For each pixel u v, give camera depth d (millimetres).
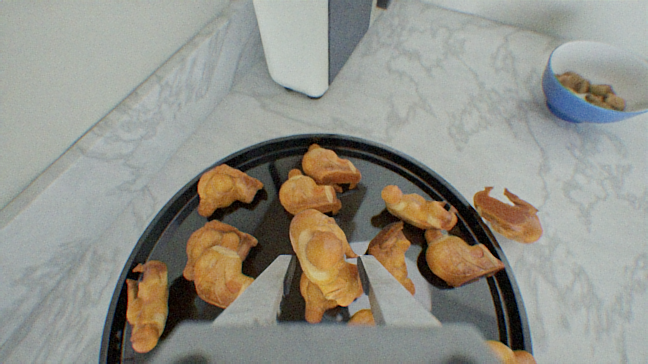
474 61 405
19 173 222
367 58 412
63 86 226
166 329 245
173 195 286
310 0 247
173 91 300
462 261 241
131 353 237
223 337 51
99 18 229
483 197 256
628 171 317
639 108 310
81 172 246
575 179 313
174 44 300
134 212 303
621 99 323
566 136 341
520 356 203
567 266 269
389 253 232
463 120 355
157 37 280
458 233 282
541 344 239
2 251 216
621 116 292
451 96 374
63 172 234
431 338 51
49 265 254
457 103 368
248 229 287
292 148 333
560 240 281
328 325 55
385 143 340
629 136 339
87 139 250
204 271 231
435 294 255
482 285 258
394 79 391
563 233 284
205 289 227
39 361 239
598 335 242
